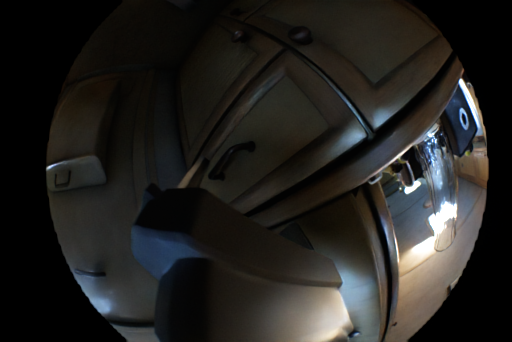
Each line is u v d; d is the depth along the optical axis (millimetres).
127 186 229
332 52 123
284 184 184
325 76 153
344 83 124
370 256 113
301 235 121
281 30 156
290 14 144
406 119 85
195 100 346
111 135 217
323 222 152
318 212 156
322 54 130
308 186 165
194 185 64
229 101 238
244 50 221
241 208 238
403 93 80
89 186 116
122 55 179
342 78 124
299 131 174
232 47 245
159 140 350
